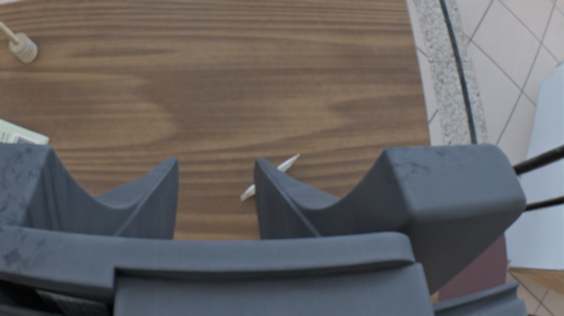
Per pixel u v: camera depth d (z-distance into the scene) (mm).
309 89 325
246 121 317
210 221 294
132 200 87
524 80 1298
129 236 75
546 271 805
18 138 301
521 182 1174
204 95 322
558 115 1084
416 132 318
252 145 311
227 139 312
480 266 544
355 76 330
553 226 874
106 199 86
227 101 321
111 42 333
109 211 65
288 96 323
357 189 53
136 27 337
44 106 315
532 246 933
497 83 1289
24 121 311
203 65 329
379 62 334
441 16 1197
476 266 544
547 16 1397
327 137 315
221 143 311
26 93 318
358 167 308
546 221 922
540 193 1023
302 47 336
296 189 103
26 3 344
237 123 316
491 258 548
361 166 309
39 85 320
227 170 305
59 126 311
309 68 331
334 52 335
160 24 339
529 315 435
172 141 310
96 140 309
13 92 318
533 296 1060
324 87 326
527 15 1388
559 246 800
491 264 545
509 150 1218
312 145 313
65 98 318
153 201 100
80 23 338
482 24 1358
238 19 342
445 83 1129
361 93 326
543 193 1005
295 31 340
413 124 319
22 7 343
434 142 1076
